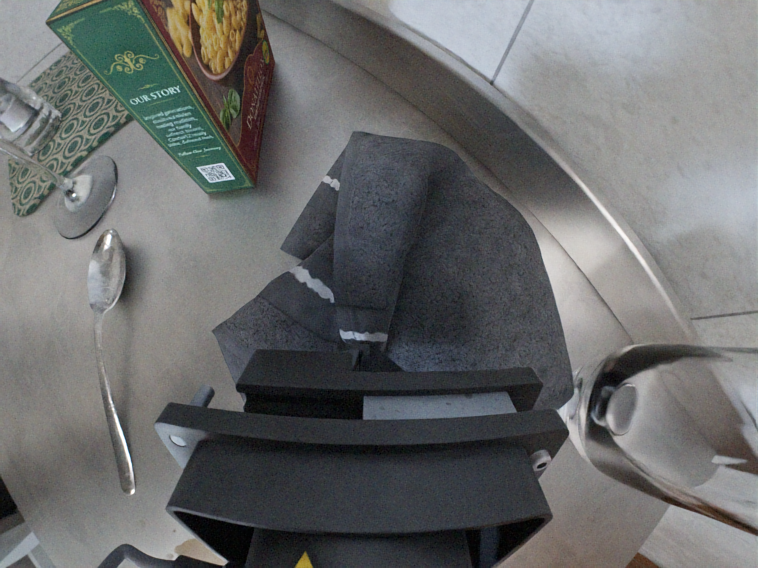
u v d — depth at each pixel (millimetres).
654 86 74
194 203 168
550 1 80
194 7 73
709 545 219
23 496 121
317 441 57
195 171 142
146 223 164
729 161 66
